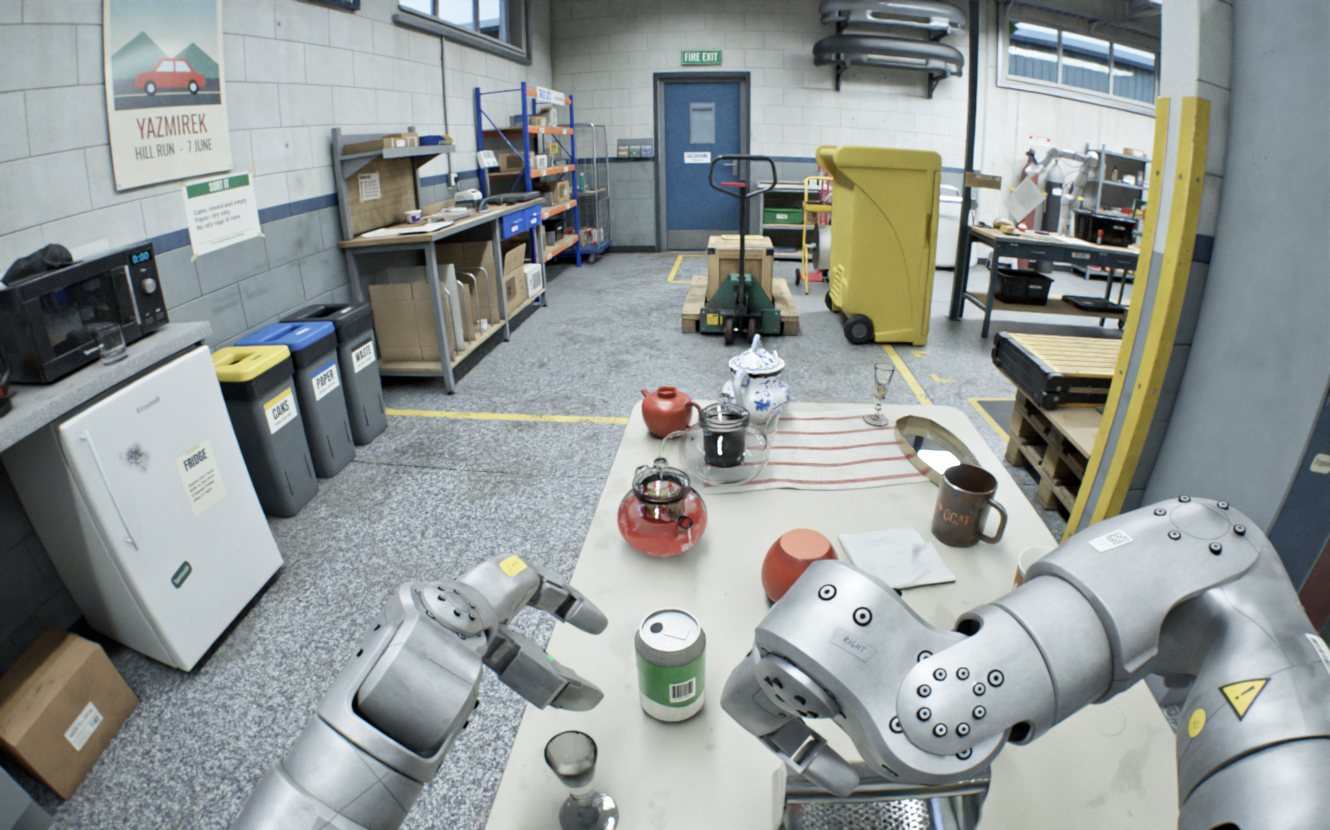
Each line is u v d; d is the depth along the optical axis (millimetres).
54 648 939
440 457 2474
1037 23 5390
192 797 896
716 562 756
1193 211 1024
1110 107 5549
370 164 2928
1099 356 1922
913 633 189
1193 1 837
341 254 2822
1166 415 1242
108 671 1013
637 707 543
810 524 827
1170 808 346
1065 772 417
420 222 3311
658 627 508
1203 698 127
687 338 3920
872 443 1043
